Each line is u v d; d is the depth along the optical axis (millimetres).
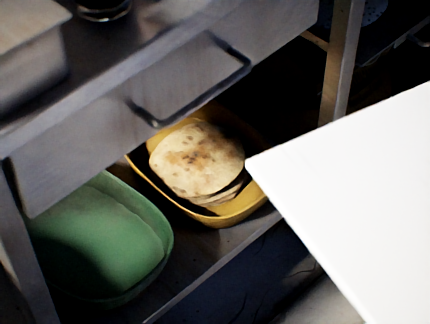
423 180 818
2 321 1368
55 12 783
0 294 1398
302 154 840
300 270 1642
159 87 954
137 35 884
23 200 910
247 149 1566
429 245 774
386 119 866
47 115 832
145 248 1395
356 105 1657
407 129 858
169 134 1564
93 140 927
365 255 768
